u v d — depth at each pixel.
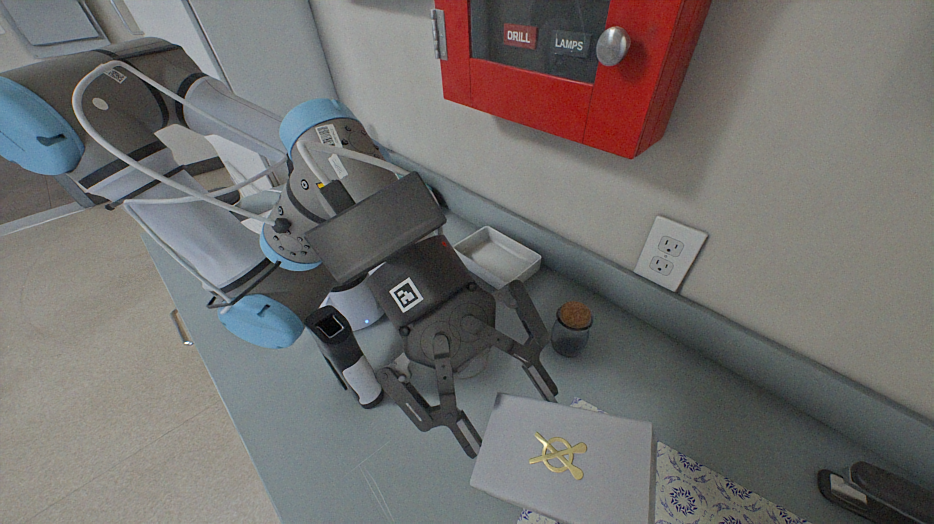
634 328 0.586
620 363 0.536
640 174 0.484
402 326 0.265
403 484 0.417
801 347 0.453
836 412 0.448
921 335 0.362
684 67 0.375
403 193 0.176
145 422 1.372
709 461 0.434
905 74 0.285
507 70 0.453
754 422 0.469
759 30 0.333
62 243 2.220
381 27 0.717
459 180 0.795
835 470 0.426
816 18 0.304
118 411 1.406
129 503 1.170
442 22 0.487
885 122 0.306
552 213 0.640
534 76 0.429
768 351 0.469
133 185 0.312
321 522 0.390
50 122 0.263
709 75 0.376
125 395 1.456
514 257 0.722
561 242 0.639
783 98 0.345
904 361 0.384
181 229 0.341
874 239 0.350
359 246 0.173
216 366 0.539
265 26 0.822
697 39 0.363
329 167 0.250
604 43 0.331
